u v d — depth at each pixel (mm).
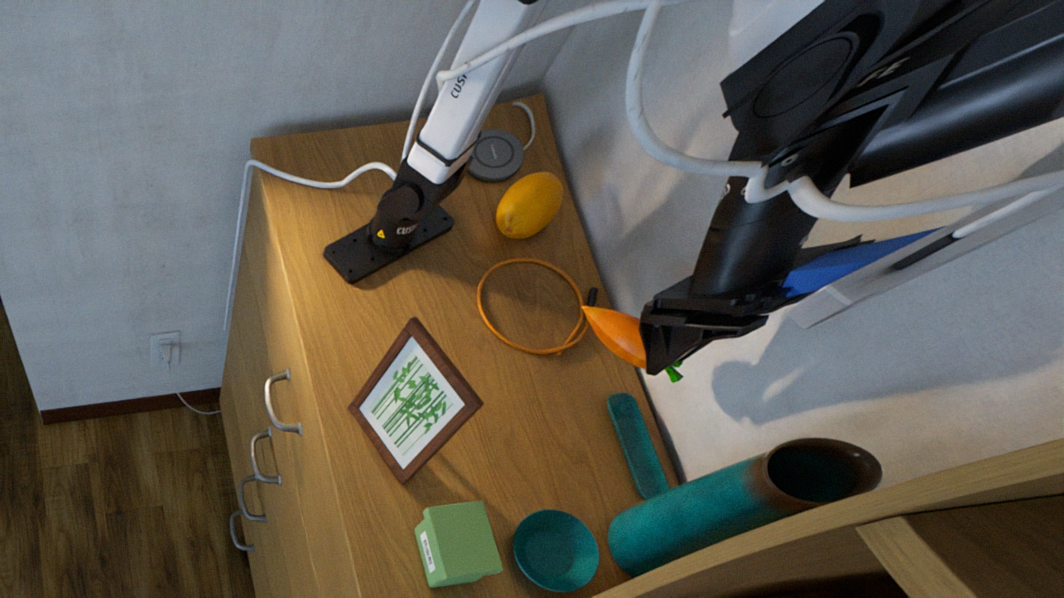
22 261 1251
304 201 998
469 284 957
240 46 929
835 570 606
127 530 1712
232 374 1509
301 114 1038
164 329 1500
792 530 465
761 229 653
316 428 915
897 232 700
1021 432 650
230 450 1671
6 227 1170
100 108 983
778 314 761
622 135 929
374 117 1061
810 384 739
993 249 663
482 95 727
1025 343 649
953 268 675
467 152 806
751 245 660
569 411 900
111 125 1012
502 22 681
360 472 877
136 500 1735
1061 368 640
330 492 917
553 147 1022
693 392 848
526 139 1027
